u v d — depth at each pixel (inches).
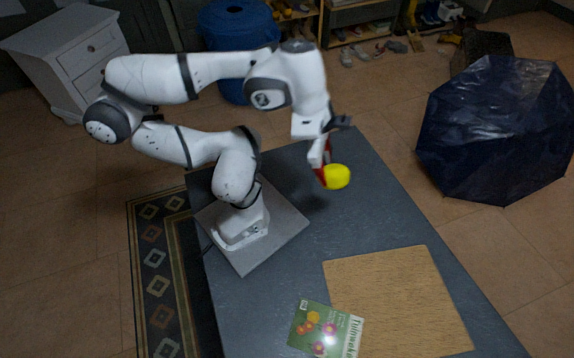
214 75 28.02
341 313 36.88
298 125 25.37
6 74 108.41
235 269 39.80
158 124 31.01
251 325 36.32
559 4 144.62
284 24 128.40
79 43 83.67
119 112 26.51
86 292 68.71
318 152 27.45
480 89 73.11
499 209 81.55
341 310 37.19
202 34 96.13
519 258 73.22
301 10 115.73
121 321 65.01
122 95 25.60
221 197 30.61
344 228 44.10
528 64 72.04
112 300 67.64
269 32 89.21
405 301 37.80
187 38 106.78
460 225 78.68
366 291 38.55
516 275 70.73
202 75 27.00
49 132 99.96
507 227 78.28
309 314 36.89
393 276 39.70
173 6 97.52
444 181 81.35
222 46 88.83
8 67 107.29
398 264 40.68
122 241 76.27
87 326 64.44
